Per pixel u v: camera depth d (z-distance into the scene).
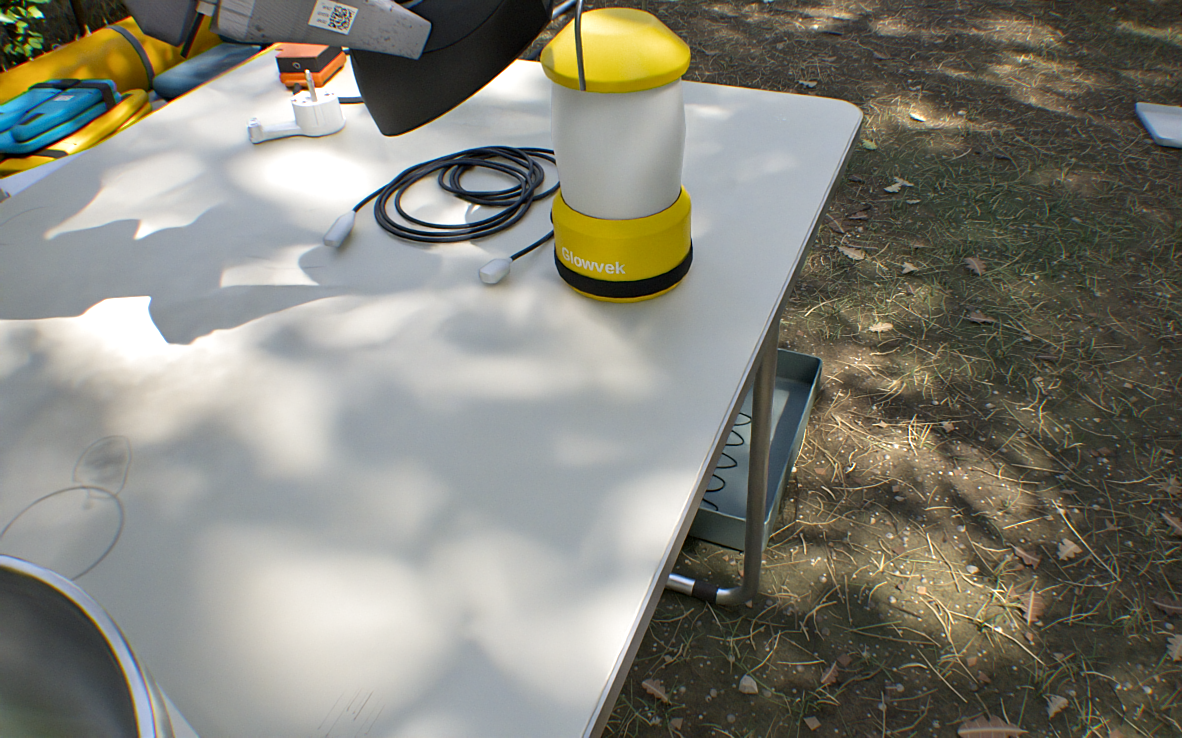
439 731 0.297
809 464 1.357
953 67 2.697
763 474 0.950
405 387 0.441
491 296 0.505
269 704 0.305
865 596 1.162
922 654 1.093
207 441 0.412
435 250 0.547
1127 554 1.206
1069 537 1.234
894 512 1.277
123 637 0.230
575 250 0.482
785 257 0.533
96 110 1.987
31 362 0.464
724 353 0.458
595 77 0.414
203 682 0.311
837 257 1.836
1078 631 1.111
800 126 0.685
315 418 0.424
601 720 0.307
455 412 0.425
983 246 1.858
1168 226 1.909
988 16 3.104
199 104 0.750
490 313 0.492
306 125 0.678
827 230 1.925
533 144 0.669
